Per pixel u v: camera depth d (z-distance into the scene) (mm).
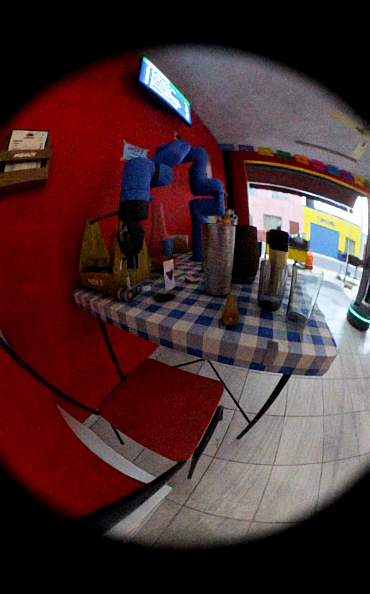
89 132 247
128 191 274
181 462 206
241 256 424
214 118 908
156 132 577
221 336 254
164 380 483
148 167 266
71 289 492
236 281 468
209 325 285
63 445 69
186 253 943
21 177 115
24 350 276
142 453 440
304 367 187
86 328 581
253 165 2089
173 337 288
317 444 261
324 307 1605
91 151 326
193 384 466
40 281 350
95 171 408
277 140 1070
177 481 289
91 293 447
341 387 512
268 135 1025
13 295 242
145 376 496
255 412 652
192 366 1073
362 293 950
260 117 662
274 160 1636
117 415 331
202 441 276
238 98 423
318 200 2205
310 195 2282
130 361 884
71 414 427
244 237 405
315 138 555
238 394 806
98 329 648
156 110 441
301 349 194
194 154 449
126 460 348
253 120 773
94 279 446
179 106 451
